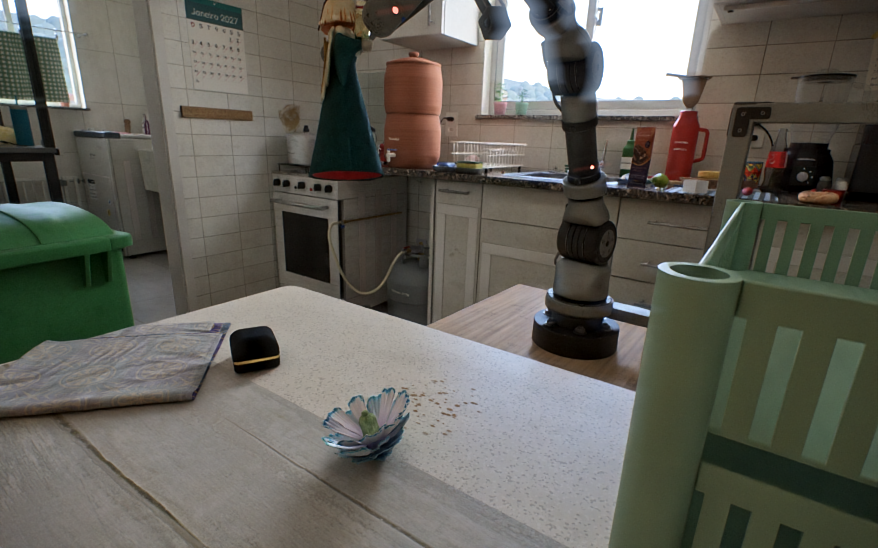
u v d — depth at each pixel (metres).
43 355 0.543
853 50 1.578
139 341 0.590
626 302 1.666
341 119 0.400
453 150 2.562
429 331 0.670
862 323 0.146
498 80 2.403
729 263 0.376
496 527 0.334
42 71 3.481
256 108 2.449
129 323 1.219
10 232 1.012
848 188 1.454
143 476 0.369
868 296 0.354
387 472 0.384
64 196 3.724
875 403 0.148
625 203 1.594
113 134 3.459
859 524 0.158
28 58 2.316
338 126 0.399
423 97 1.973
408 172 2.046
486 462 0.403
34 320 1.037
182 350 0.570
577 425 0.461
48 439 0.408
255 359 0.533
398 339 0.640
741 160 0.733
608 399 0.510
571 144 0.787
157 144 2.154
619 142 2.066
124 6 3.877
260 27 2.380
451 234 2.036
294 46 2.561
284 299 0.775
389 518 0.338
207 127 2.260
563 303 0.888
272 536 0.319
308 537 0.319
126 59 3.961
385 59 2.687
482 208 1.918
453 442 0.428
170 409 0.458
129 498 0.347
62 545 0.306
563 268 0.910
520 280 1.891
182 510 0.338
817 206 1.272
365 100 2.838
